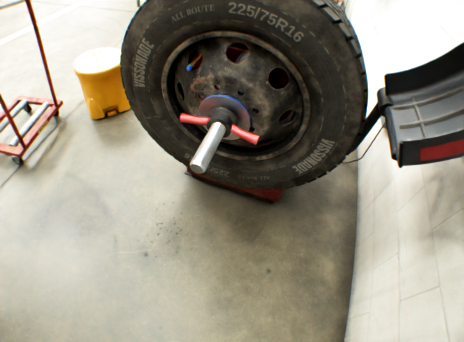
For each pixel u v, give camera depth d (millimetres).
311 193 1588
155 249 1277
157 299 1126
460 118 546
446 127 563
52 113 1621
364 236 1315
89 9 3217
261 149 884
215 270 1245
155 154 1654
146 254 1255
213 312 1118
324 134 700
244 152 906
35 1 3425
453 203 713
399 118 680
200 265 1253
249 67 641
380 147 1463
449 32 954
